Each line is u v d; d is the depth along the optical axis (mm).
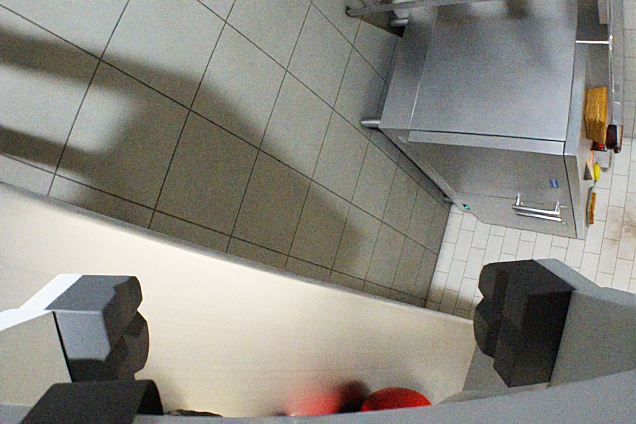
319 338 257
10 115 807
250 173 1400
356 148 1844
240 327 204
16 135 826
